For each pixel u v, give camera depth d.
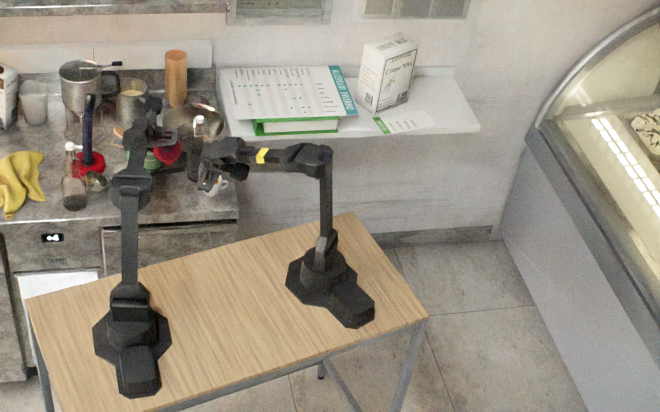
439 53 3.210
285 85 2.986
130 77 2.970
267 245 2.593
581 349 3.239
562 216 3.335
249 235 3.642
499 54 3.272
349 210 3.667
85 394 2.124
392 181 3.606
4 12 2.450
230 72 3.008
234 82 2.965
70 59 2.847
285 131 2.876
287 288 2.473
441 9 3.028
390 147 3.476
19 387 3.099
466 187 3.723
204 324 2.338
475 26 3.160
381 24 3.070
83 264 2.727
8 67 2.687
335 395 3.246
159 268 2.472
